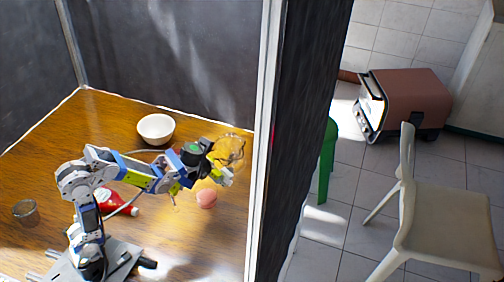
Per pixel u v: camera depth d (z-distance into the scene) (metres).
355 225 2.352
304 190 1.339
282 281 1.842
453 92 2.878
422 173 2.677
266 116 0.502
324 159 2.262
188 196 1.524
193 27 1.570
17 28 1.557
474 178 2.664
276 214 0.770
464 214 1.883
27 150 1.664
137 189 1.539
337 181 2.595
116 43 1.751
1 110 1.582
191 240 1.386
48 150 1.669
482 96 2.672
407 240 1.770
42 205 1.467
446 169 2.714
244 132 1.799
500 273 1.664
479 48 2.513
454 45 2.938
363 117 2.963
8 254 1.319
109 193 1.461
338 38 1.074
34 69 1.691
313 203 2.457
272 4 0.413
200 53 1.634
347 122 3.030
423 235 1.803
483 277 1.704
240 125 1.805
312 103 0.879
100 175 1.018
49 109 1.834
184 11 1.540
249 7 1.437
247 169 1.637
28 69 1.658
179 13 1.549
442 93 2.678
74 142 1.710
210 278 1.287
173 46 1.660
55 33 1.749
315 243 2.252
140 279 1.275
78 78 1.947
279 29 0.423
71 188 0.995
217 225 1.434
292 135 0.709
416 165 2.729
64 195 1.003
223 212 1.477
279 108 0.498
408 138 1.725
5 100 1.590
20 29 1.572
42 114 1.798
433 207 1.919
